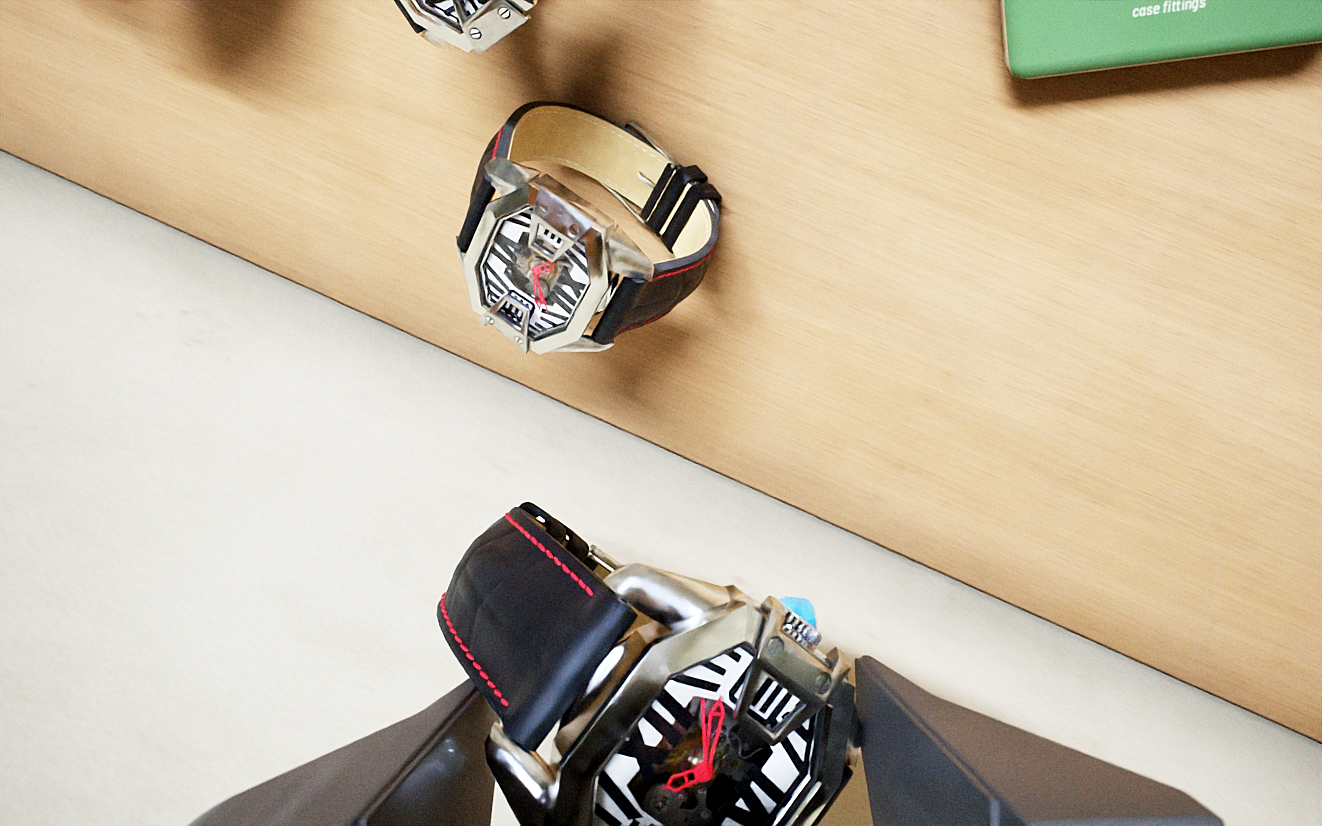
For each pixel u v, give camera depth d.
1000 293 0.351
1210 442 0.354
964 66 0.318
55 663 0.309
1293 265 0.316
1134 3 0.278
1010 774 0.127
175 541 0.350
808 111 0.341
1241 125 0.301
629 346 0.414
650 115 0.360
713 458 0.429
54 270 0.431
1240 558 0.373
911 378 0.379
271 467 0.383
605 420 0.438
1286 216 0.309
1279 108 0.295
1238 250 0.319
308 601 0.345
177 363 0.410
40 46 0.436
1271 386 0.337
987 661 0.397
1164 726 0.394
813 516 0.432
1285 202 0.307
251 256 0.457
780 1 0.326
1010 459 0.383
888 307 0.368
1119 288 0.337
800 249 0.367
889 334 0.373
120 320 0.419
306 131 0.413
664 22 0.342
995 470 0.387
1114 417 0.361
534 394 0.446
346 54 0.388
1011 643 0.407
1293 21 0.268
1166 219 0.321
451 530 0.381
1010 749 0.136
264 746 0.306
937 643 0.398
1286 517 0.359
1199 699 0.409
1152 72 0.301
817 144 0.346
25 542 0.336
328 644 0.335
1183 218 0.319
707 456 0.430
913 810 0.152
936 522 0.409
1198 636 0.395
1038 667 0.401
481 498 0.396
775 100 0.343
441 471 0.401
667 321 0.402
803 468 0.417
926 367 0.375
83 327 0.412
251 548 0.355
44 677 0.305
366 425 0.410
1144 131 0.310
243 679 0.320
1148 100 0.306
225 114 0.422
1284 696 0.396
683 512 0.416
